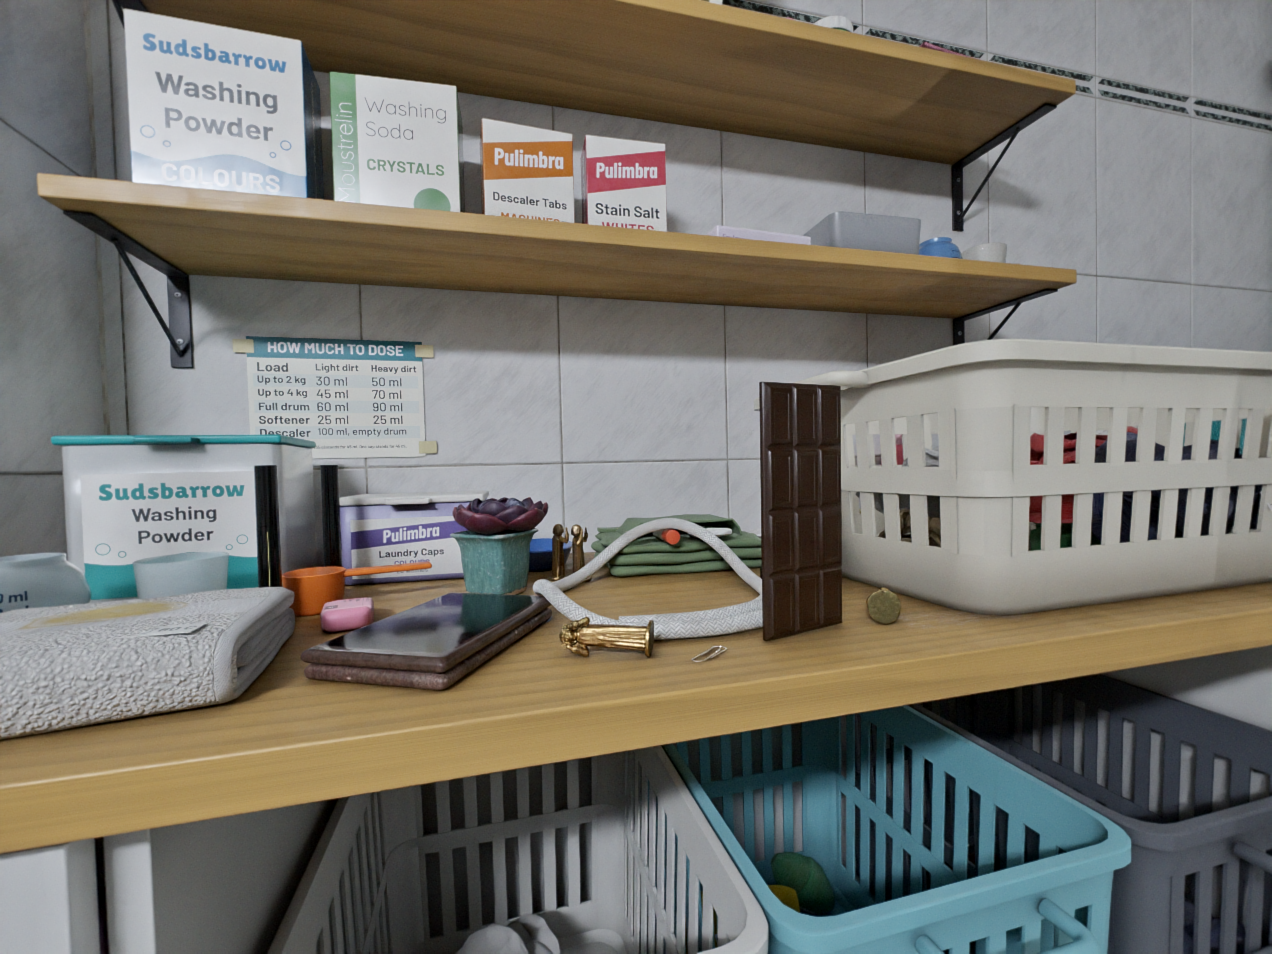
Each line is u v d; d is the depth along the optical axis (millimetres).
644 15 608
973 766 577
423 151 605
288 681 317
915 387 432
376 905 585
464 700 285
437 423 726
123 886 252
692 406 820
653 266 659
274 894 391
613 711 280
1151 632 380
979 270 719
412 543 592
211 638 284
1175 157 1073
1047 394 390
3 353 501
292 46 565
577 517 777
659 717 287
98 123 625
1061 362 389
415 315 717
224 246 571
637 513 800
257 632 333
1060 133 996
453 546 601
